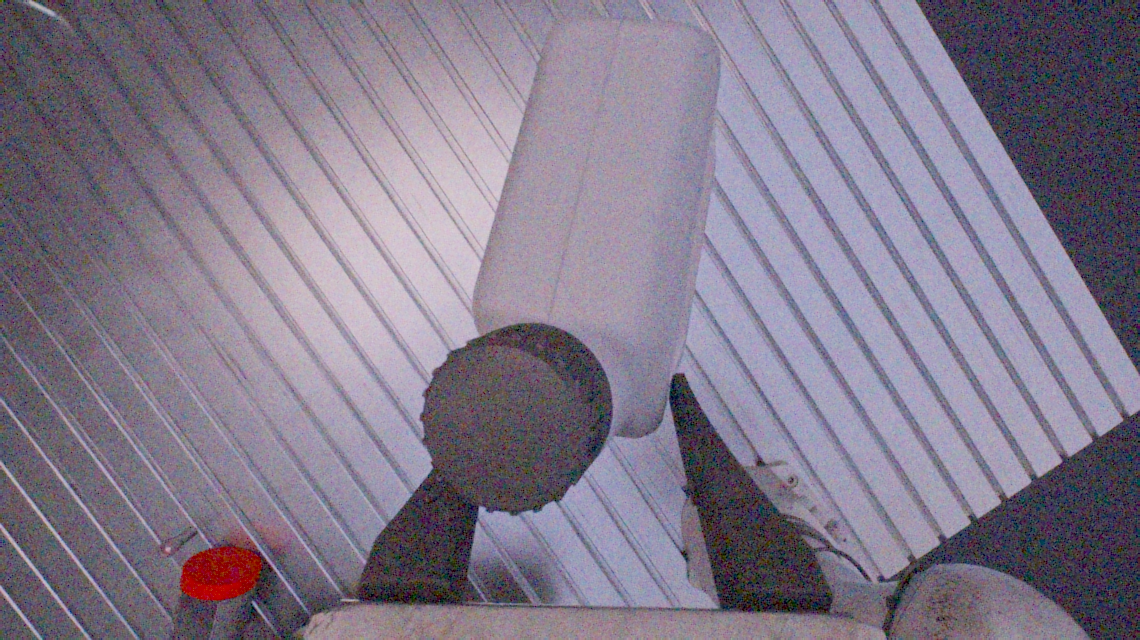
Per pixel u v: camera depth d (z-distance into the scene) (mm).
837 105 645
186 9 613
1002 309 666
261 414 650
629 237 144
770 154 645
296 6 617
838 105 645
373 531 655
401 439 650
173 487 652
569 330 139
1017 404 674
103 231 624
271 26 619
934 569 352
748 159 646
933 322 676
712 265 651
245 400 641
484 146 633
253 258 632
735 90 640
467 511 143
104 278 627
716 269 651
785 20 637
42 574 648
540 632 110
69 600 647
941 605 327
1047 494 1652
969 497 679
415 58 625
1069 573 1669
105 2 611
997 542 1656
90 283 627
